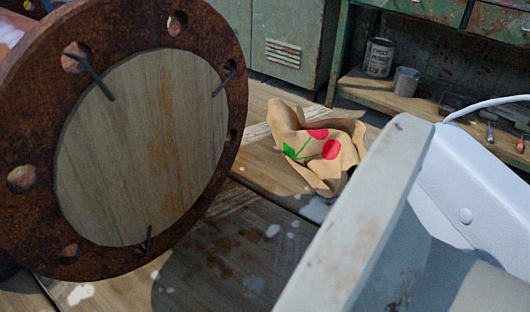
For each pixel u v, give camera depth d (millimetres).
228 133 304
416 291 115
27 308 235
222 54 235
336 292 78
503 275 122
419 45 1914
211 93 236
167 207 246
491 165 255
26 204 149
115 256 223
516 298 109
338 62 1671
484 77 1754
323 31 1734
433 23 1282
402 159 97
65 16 131
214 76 230
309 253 85
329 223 87
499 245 226
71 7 136
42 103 138
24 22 286
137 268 250
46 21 132
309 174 380
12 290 246
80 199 172
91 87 154
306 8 1695
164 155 220
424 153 101
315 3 1648
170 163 229
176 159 233
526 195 226
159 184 227
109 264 220
